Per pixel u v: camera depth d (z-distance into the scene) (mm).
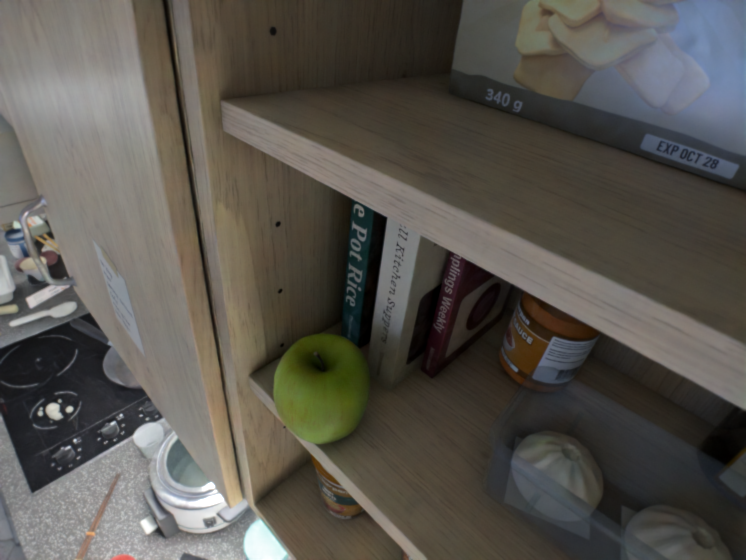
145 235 324
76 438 1076
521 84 262
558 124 254
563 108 248
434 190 162
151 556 886
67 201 510
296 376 295
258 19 231
